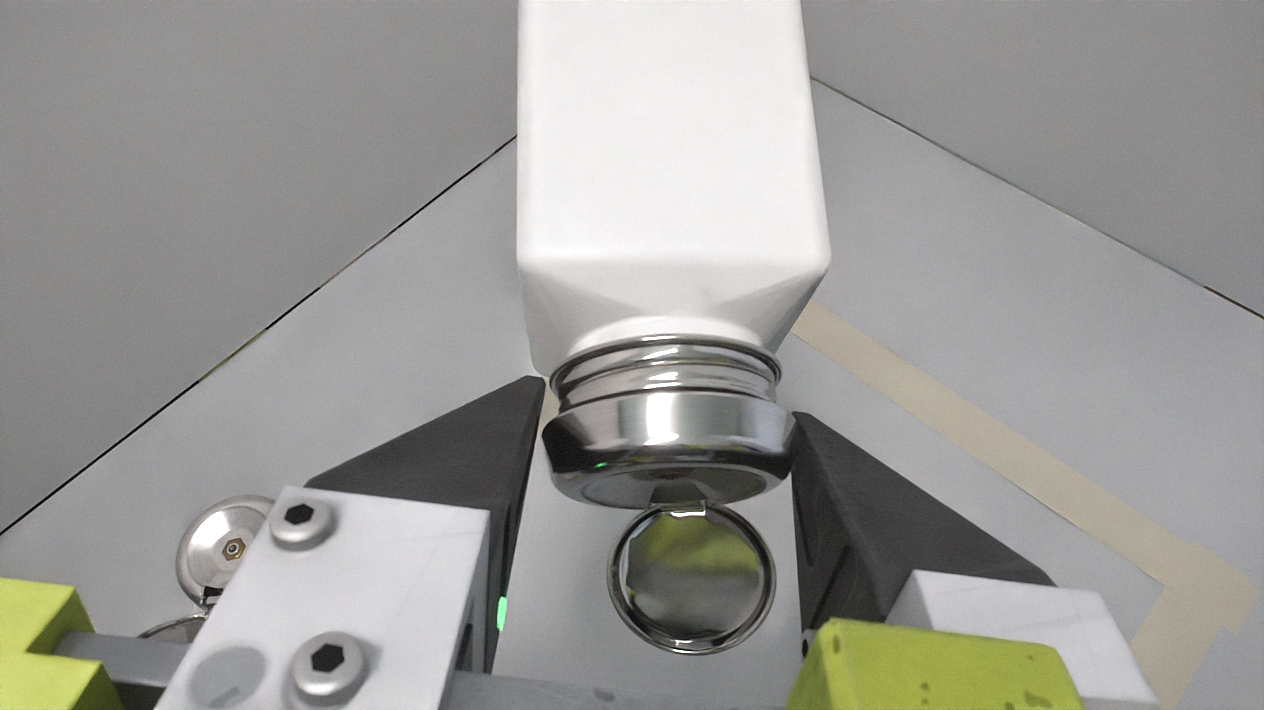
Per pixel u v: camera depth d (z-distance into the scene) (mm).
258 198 421
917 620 84
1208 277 450
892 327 454
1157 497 395
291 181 431
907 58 493
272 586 72
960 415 424
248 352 473
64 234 355
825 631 67
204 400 458
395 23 421
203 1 341
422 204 520
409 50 439
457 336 469
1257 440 407
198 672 65
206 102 368
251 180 411
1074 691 64
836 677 63
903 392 433
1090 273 465
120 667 78
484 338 468
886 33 491
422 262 499
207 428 448
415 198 512
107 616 397
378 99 442
